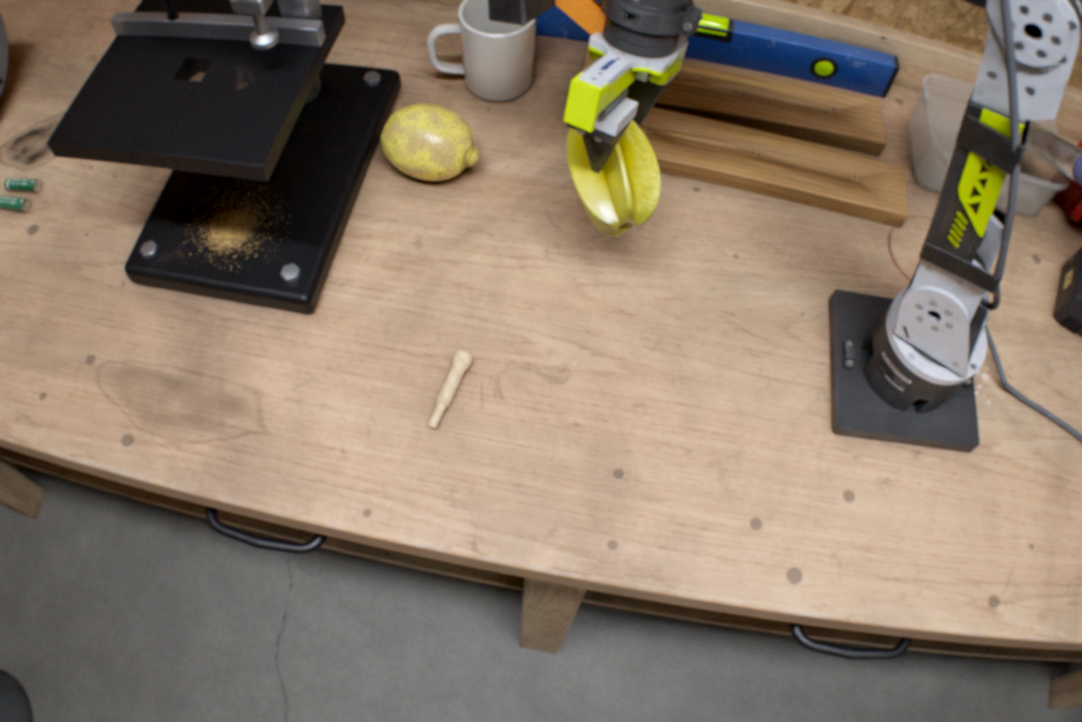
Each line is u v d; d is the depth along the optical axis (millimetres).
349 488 643
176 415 667
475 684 1408
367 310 718
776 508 644
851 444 671
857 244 767
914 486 654
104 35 894
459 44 878
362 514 634
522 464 657
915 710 1385
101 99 571
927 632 603
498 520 635
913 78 860
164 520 1524
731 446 668
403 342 704
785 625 1264
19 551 1473
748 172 776
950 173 471
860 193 771
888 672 1421
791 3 832
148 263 704
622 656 1437
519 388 687
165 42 601
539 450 663
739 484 653
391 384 686
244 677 1394
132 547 1495
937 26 803
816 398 690
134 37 605
